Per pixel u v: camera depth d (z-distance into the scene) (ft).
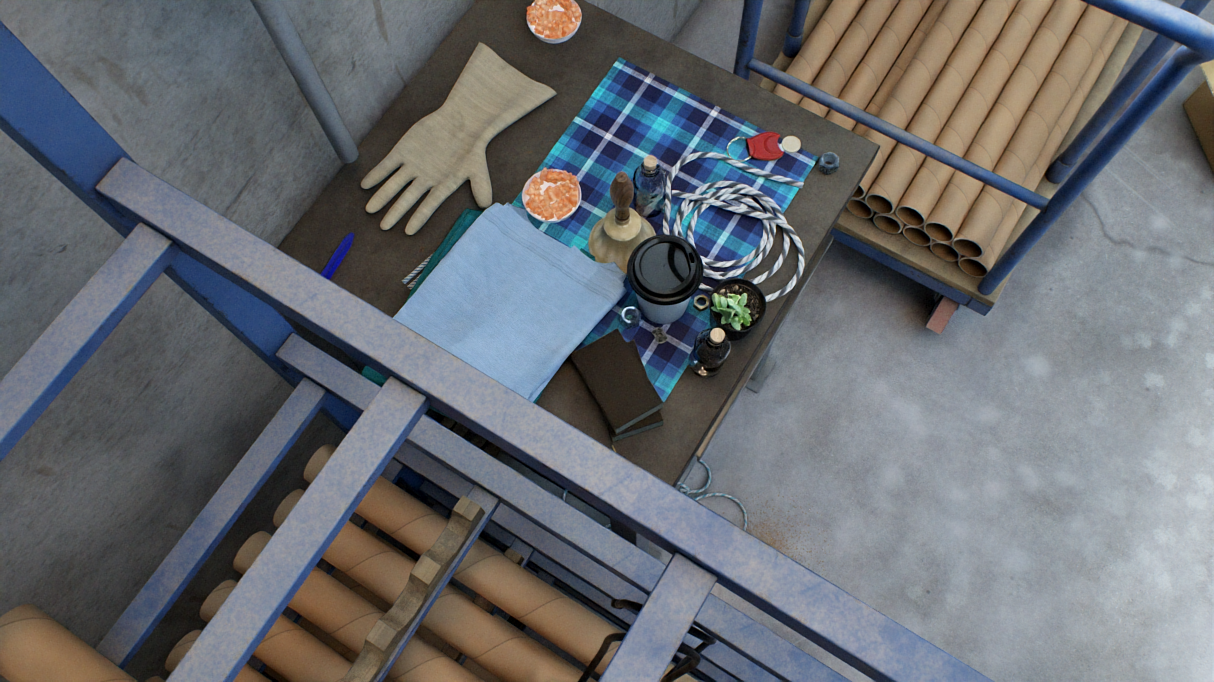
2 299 2.860
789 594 1.792
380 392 1.997
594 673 5.688
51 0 2.504
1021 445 6.064
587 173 3.834
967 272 5.717
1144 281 6.411
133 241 2.137
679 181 3.807
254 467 3.106
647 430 3.468
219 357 4.012
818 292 6.465
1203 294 6.365
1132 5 3.198
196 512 4.508
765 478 6.048
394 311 3.666
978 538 5.878
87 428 3.502
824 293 6.461
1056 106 5.699
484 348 3.503
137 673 4.822
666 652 1.802
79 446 3.515
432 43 4.222
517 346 3.526
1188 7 4.455
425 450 3.071
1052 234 6.550
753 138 3.849
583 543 2.947
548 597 3.803
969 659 5.644
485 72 3.987
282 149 3.666
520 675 3.702
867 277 6.490
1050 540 5.860
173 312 3.592
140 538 4.198
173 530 4.409
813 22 6.375
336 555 3.890
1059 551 5.836
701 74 3.982
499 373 3.487
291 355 3.191
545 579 5.148
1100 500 5.932
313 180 3.953
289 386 4.671
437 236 3.769
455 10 4.252
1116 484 5.962
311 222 3.809
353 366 5.186
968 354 6.280
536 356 3.508
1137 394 6.151
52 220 2.871
